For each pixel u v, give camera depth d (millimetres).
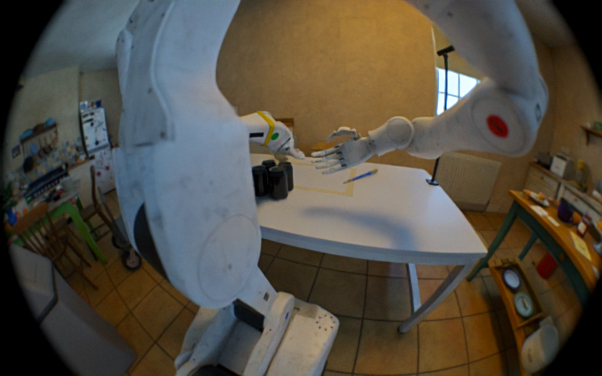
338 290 941
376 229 464
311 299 885
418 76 1315
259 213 547
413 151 363
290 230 470
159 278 849
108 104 1879
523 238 891
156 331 477
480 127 123
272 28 1486
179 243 118
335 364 496
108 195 1946
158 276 862
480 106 103
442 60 1172
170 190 109
